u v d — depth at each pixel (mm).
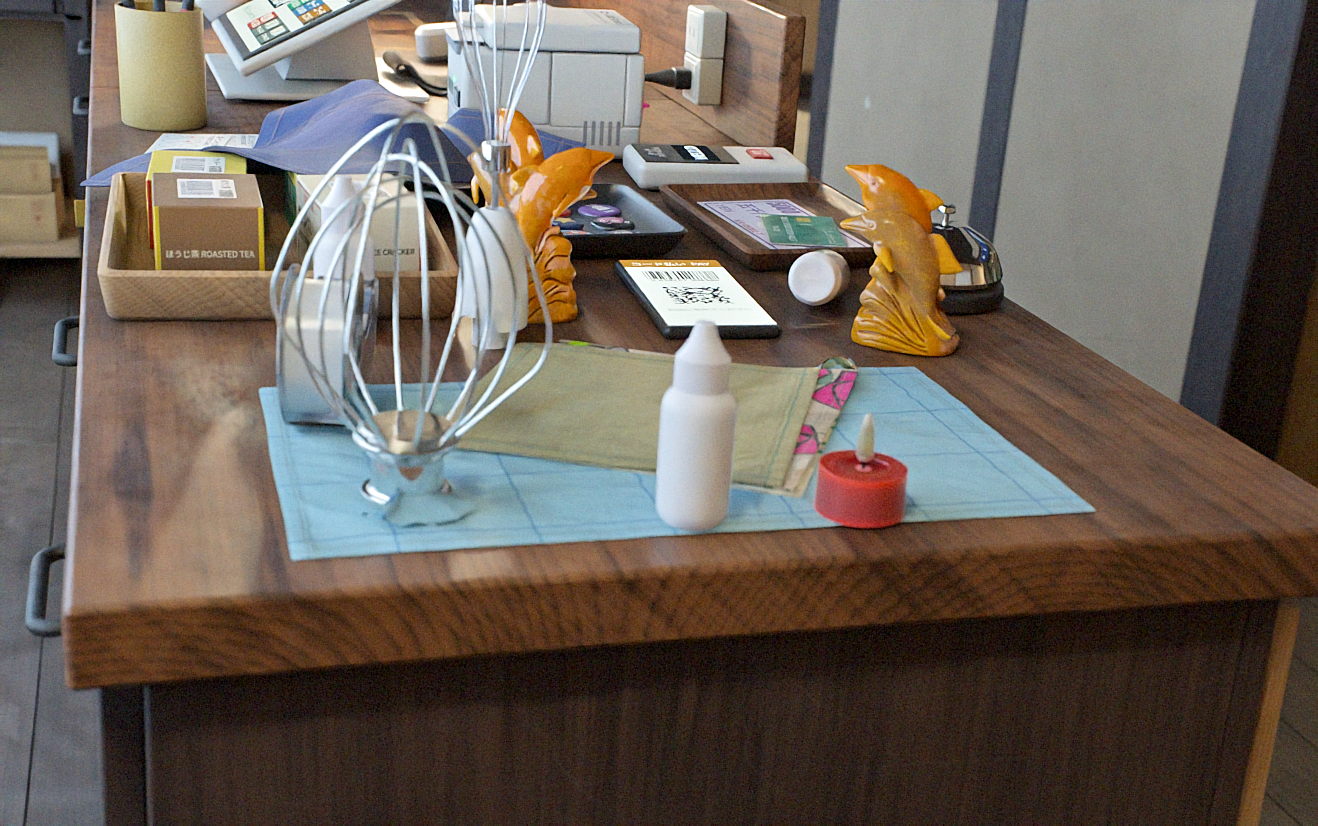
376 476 764
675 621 740
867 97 4453
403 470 758
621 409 893
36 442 3148
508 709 751
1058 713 833
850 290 1152
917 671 802
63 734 2246
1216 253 3042
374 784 746
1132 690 839
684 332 1026
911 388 965
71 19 3656
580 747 767
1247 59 2947
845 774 812
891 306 1027
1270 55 2890
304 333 815
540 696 753
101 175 1265
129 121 1476
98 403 871
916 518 795
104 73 1696
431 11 2265
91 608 670
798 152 6028
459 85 1447
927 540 775
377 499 763
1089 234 3445
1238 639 846
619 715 767
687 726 779
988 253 1116
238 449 826
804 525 780
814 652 783
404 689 734
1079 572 788
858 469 790
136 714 729
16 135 4049
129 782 739
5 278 4073
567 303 1045
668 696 771
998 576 777
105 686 682
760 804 804
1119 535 794
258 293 1002
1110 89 3359
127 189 1200
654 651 760
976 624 802
